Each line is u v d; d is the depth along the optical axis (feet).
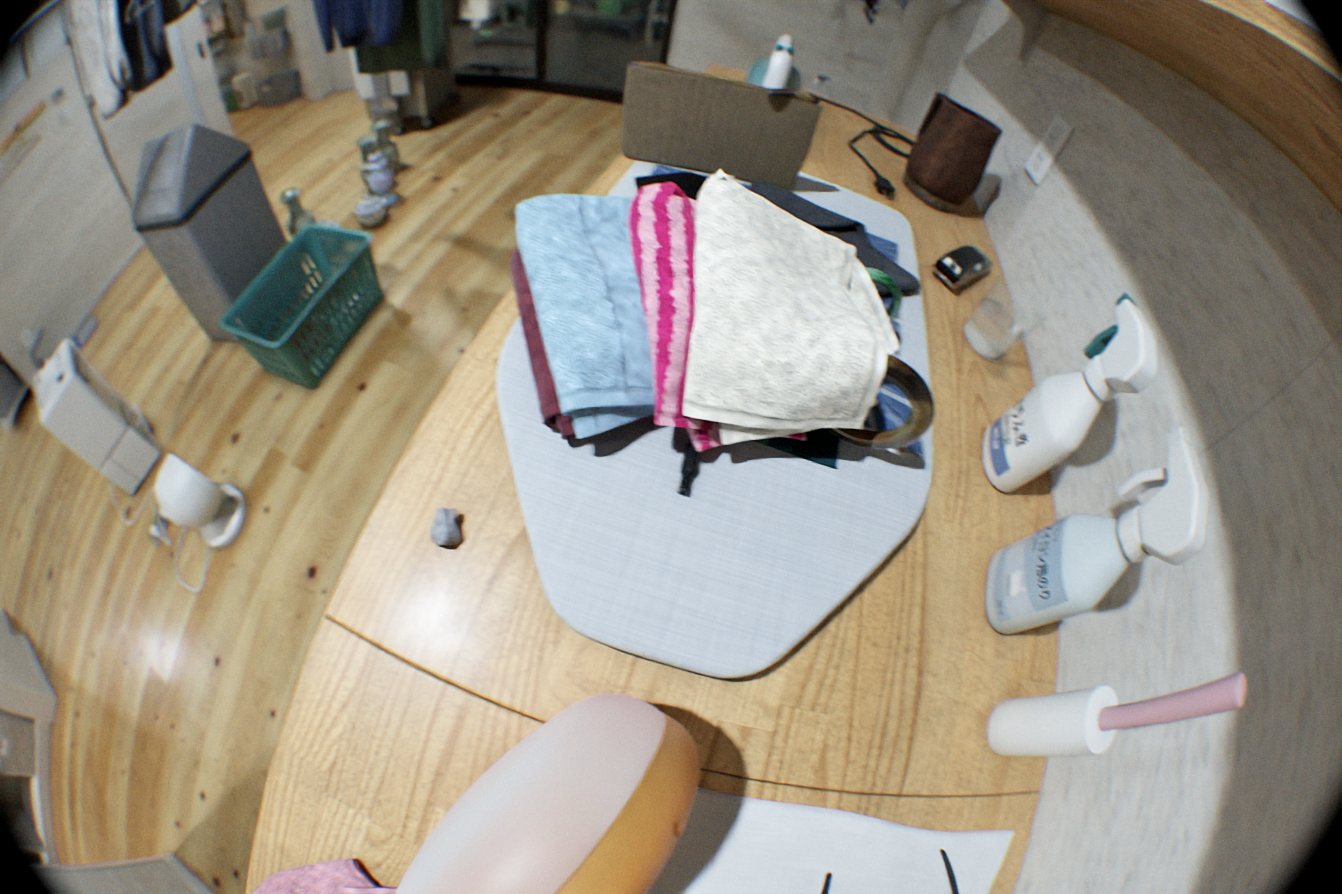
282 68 7.298
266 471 3.574
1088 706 0.631
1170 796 0.393
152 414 3.506
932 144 1.871
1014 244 1.879
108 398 2.524
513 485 1.071
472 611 0.917
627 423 1.070
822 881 0.698
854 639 1.000
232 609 2.888
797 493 1.045
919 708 0.926
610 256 1.043
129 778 1.526
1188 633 0.584
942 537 1.163
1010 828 0.750
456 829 0.390
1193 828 0.266
